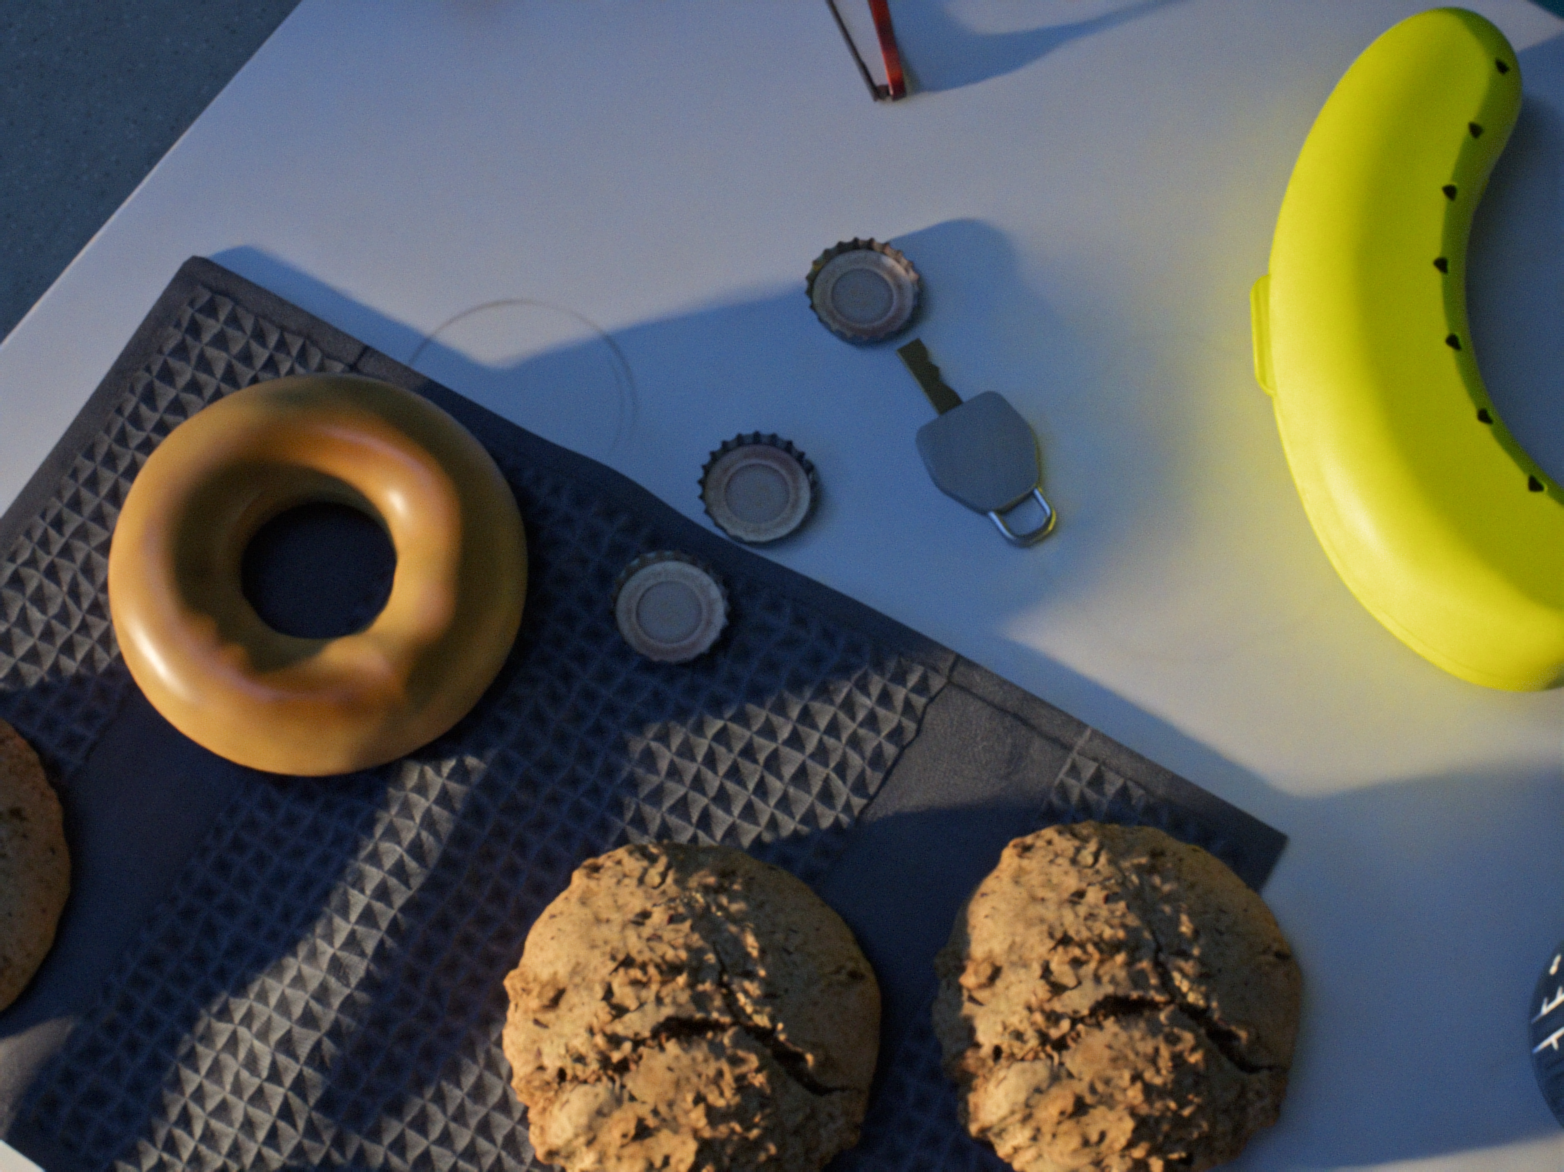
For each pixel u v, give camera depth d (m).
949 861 0.645
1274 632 0.674
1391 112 0.689
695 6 0.753
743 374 0.704
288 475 0.657
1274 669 0.669
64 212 1.553
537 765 0.651
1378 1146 0.617
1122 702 0.666
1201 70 0.746
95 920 0.629
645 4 0.754
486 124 0.737
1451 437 0.649
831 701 0.662
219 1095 0.616
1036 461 0.689
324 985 0.621
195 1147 0.612
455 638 0.636
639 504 0.681
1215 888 0.618
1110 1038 0.598
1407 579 0.641
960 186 0.729
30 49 1.601
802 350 0.707
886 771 0.655
